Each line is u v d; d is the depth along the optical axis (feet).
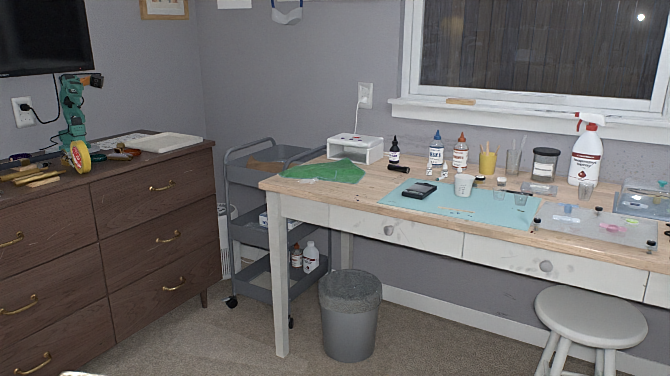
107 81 7.124
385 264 7.785
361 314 6.219
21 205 4.831
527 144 6.162
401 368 6.390
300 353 6.678
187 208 6.774
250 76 8.111
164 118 8.129
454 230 4.808
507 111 6.079
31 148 6.352
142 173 6.022
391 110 6.984
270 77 7.908
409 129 6.924
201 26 8.349
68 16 6.256
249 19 7.799
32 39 5.927
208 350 6.738
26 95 6.190
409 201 5.165
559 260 4.367
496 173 6.141
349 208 5.378
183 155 6.550
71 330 5.538
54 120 6.384
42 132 6.439
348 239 7.706
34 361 5.218
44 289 5.181
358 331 6.308
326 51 7.252
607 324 4.779
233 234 7.210
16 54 5.801
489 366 6.427
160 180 6.283
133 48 7.404
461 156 6.168
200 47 8.493
